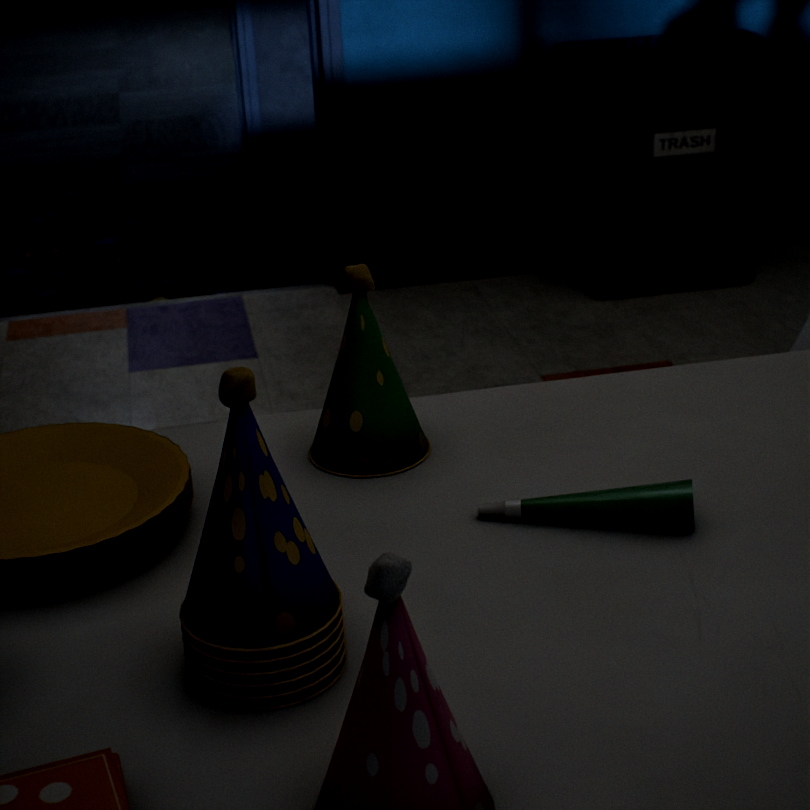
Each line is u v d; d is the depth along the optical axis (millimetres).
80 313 3741
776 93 3507
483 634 969
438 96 3641
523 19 3605
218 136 5507
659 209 3566
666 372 1364
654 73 3396
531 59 3650
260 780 838
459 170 3730
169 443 1174
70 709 910
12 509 1115
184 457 1149
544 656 942
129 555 1050
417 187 3726
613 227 3563
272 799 822
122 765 856
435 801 758
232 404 860
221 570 882
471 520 1115
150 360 3416
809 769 825
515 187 3779
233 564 879
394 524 1115
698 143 3508
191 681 928
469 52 3612
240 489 873
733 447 1211
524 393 1334
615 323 3502
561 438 1242
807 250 3945
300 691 906
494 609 997
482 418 1287
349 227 3720
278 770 846
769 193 3930
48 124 5848
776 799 802
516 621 981
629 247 3597
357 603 1012
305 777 839
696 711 880
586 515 1091
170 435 1284
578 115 3496
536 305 3642
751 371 1358
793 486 1143
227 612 883
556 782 825
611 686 908
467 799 772
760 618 971
